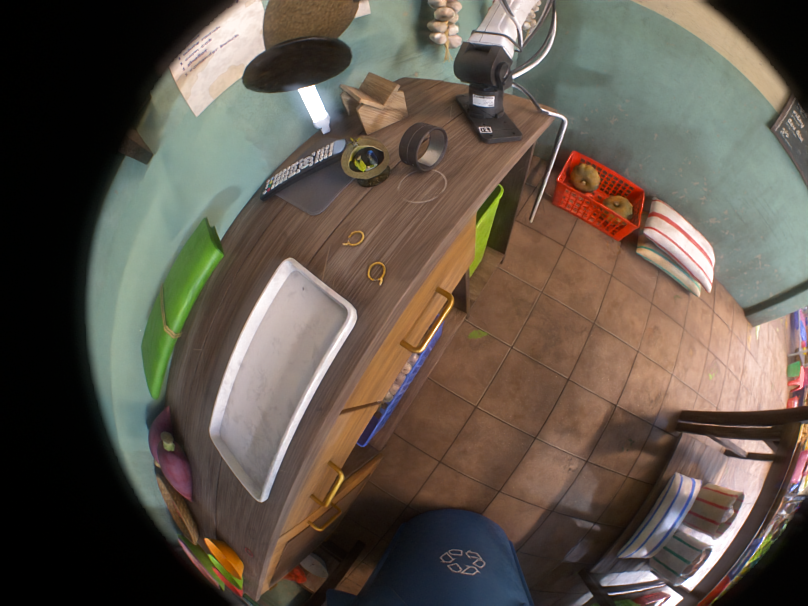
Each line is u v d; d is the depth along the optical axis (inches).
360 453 27.79
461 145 13.17
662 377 38.68
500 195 25.34
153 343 4.78
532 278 44.53
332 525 21.47
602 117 34.66
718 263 41.61
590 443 35.65
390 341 12.33
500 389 38.85
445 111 14.62
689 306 43.15
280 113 10.40
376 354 11.42
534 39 24.79
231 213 11.72
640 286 44.39
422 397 38.38
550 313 42.62
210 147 6.67
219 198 9.91
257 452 7.64
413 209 11.62
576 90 32.15
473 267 37.60
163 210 5.11
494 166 12.57
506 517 31.68
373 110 12.26
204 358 9.02
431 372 39.61
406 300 10.85
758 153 13.27
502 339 41.27
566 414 37.42
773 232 20.60
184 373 8.49
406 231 11.22
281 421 8.33
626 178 44.38
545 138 48.04
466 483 33.95
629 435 35.64
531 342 41.12
